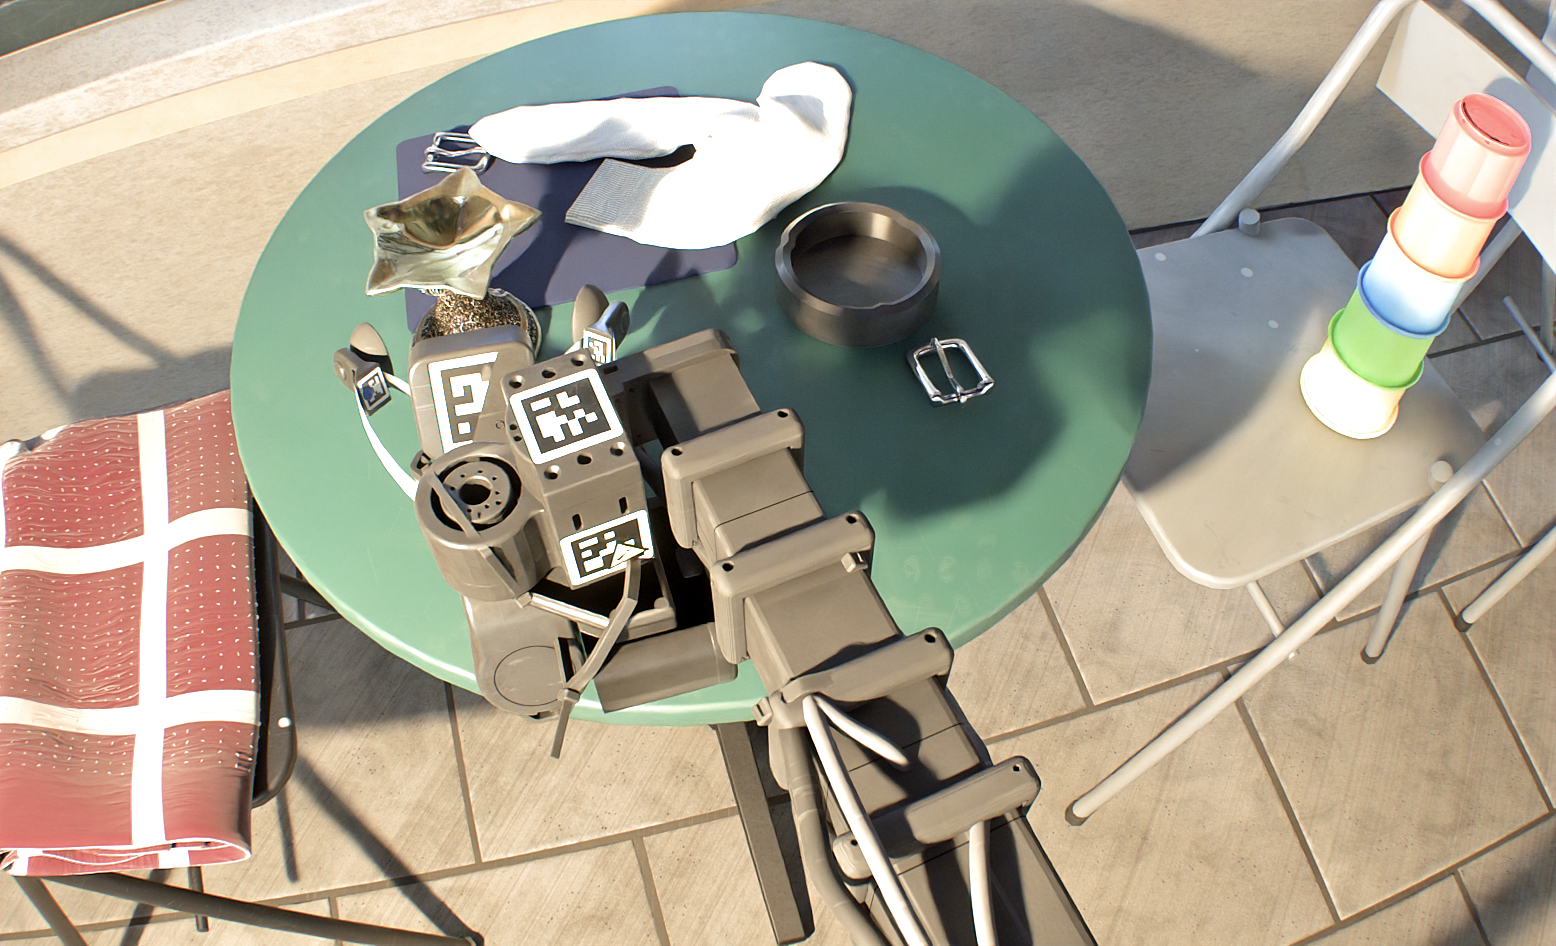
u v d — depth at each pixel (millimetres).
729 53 893
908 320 702
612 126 823
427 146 824
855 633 348
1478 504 1515
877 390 695
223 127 1218
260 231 1351
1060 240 773
